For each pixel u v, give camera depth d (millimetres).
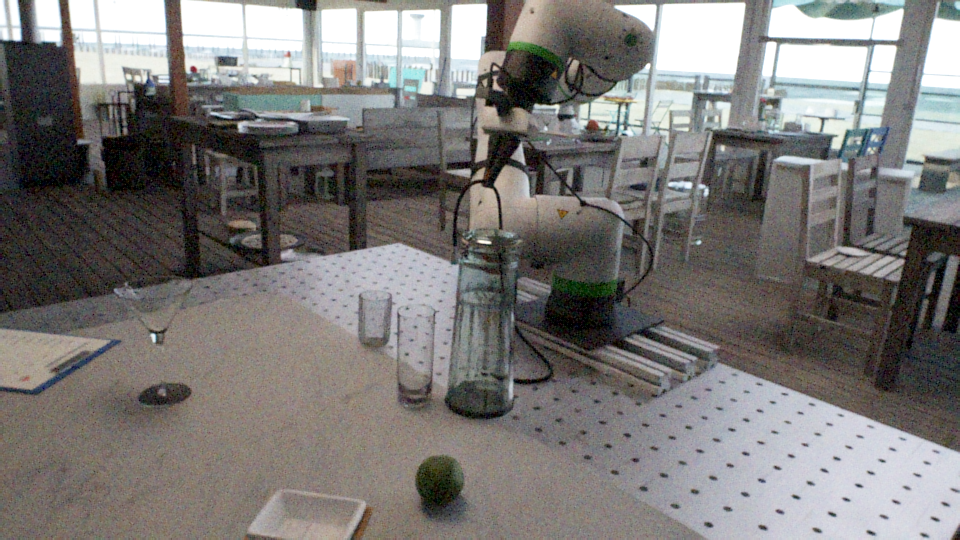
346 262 1881
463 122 5092
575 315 1372
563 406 1154
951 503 932
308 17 13530
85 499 850
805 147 6104
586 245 1331
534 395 1187
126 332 1351
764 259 4324
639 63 1120
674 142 4143
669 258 4735
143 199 5698
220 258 4219
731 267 4594
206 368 1219
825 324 3114
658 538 838
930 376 3041
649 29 1116
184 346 1303
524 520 860
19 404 1062
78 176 6278
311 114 3618
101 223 4885
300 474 929
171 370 1204
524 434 1059
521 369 1285
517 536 830
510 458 993
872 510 911
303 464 952
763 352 3218
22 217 4942
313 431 1036
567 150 4182
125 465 925
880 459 1039
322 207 5730
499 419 1100
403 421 1079
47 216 5004
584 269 1347
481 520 856
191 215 3901
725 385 1260
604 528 852
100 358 1234
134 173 5991
